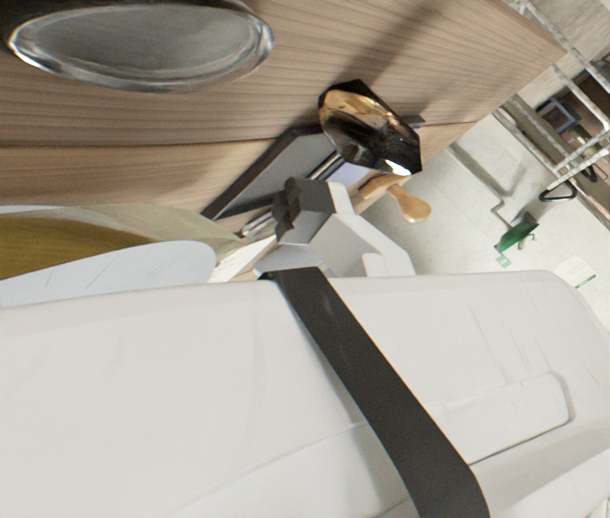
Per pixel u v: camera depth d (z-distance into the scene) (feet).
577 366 0.429
